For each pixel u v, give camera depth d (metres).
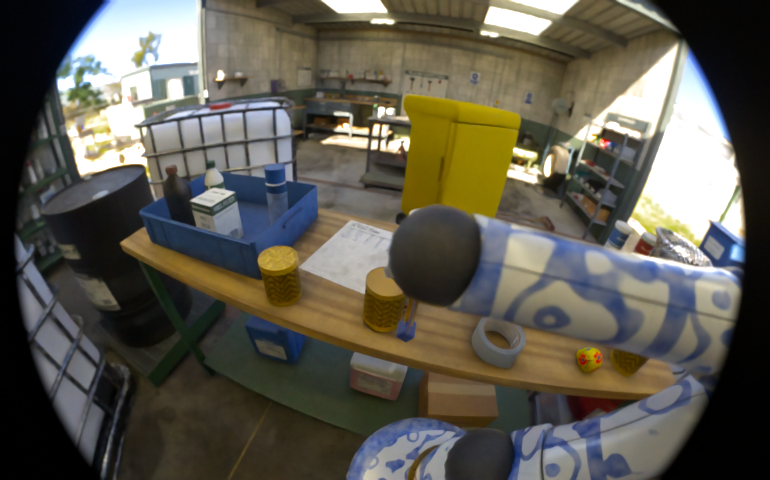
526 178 4.887
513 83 4.905
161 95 8.033
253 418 1.063
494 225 0.158
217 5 2.584
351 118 5.748
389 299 0.485
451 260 0.155
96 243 0.747
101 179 0.909
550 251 0.134
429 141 1.974
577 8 2.044
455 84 5.306
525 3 2.438
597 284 0.116
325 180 3.620
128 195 0.842
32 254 0.483
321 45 5.504
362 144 5.550
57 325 0.574
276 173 0.720
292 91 5.247
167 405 0.992
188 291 1.417
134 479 0.634
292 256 0.550
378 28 5.026
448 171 1.866
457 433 0.449
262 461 0.899
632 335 0.105
